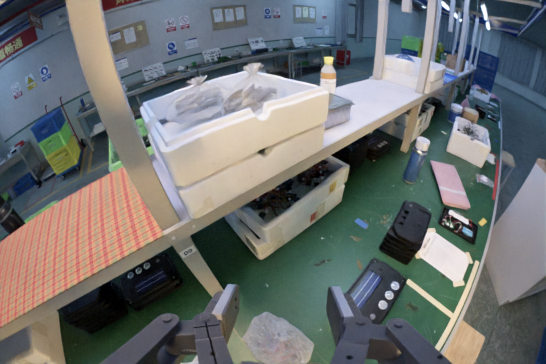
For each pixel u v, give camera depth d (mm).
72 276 268
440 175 902
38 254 293
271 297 587
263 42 4747
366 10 6268
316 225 781
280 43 5140
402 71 944
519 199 893
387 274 484
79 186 2350
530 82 5242
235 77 582
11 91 1852
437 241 658
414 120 973
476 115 1290
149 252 342
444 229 693
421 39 4440
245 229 678
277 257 692
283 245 726
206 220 396
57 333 403
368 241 705
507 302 852
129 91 3108
